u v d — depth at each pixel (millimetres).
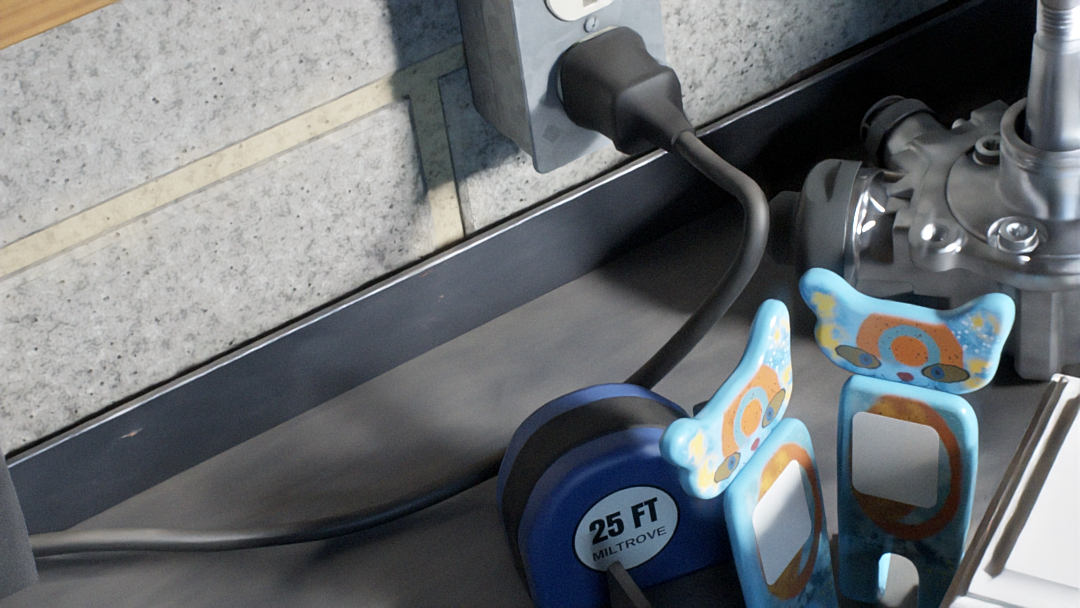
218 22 815
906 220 855
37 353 846
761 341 721
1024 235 829
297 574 842
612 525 787
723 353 903
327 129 869
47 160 807
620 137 824
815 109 969
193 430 881
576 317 930
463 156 904
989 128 884
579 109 840
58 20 604
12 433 858
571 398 794
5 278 826
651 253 954
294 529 841
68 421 868
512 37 830
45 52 785
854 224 862
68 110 801
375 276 911
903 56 981
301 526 842
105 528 815
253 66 832
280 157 861
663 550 802
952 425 737
